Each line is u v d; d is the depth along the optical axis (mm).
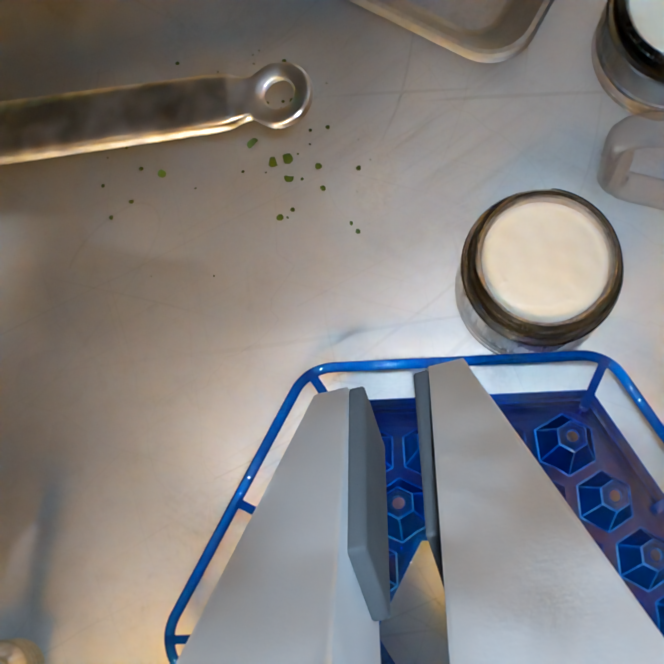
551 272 464
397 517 439
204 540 494
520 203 466
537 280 464
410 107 528
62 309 515
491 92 528
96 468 501
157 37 538
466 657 102
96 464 501
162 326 512
